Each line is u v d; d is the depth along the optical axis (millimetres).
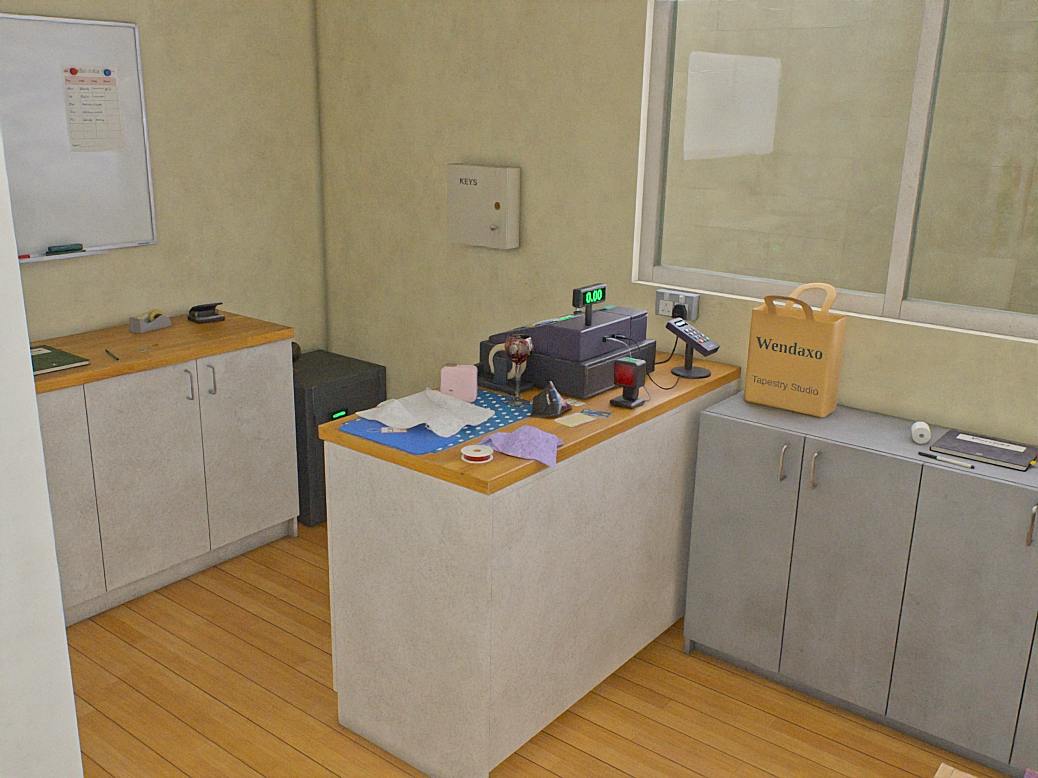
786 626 2987
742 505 2991
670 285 3443
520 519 2420
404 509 2490
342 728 2856
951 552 2625
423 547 2476
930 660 2727
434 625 2515
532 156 3642
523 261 3776
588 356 2912
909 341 2930
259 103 4058
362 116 4146
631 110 3343
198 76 3816
